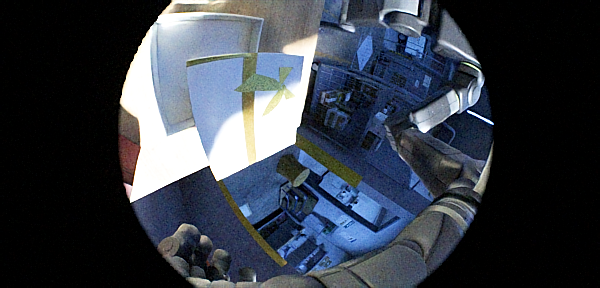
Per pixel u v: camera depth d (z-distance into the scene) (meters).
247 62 0.064
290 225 3.153
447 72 1.897
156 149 0.068
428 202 0.944
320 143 1.588
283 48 0.133
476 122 0.934
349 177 1.286
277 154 1.869
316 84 1.429
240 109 0.076
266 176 1.929
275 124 0.106
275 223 2.791
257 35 0.076
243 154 0.093
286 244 2.359
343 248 2.584
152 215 0.190
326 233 2.372
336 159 1.397
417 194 1.057
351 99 2.075
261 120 0.093
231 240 0.550
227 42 0.070
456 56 0.157
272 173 2.016
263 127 0.098
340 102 1.886
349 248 2.404
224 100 0.065
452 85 0.193
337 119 1.517
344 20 0.508
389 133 0.306
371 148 1.256
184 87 0.062
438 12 0.126
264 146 0.107
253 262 0.472
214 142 0.070
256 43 0.079
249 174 1.602
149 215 0.172
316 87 1.445
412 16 0.201
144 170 0.058
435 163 0.102
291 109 0.112
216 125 0.067
